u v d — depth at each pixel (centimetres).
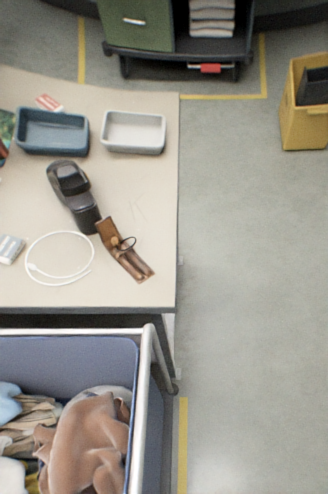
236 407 155.8
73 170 95.4
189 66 241.8
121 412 96.2
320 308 179.5
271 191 216.0
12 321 145.6
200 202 211.2
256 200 212.6
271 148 233.0
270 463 145.8
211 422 152.7
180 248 195.5
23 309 82.3
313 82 198.4
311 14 277.5
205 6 237.9
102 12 230.7
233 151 231.3
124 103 114.1
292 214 207.9
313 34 277.1
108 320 146.6
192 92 255.9
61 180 93.7
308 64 225.9
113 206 95.5
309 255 194.6
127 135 107.5
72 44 267.2
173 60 243.9
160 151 104.1
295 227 203.5
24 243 88.7
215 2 236.8
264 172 223.2
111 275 85.5
